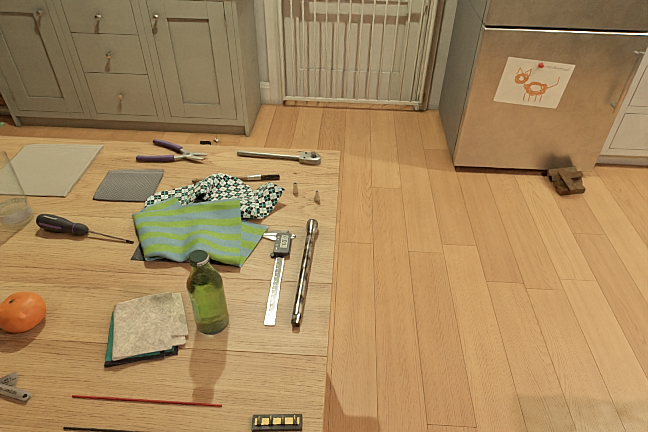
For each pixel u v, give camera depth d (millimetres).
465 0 2348
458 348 1621
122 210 990
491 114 2231
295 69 2959
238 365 711
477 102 2197
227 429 635
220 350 732
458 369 1558
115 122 2710
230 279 845
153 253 859
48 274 847
